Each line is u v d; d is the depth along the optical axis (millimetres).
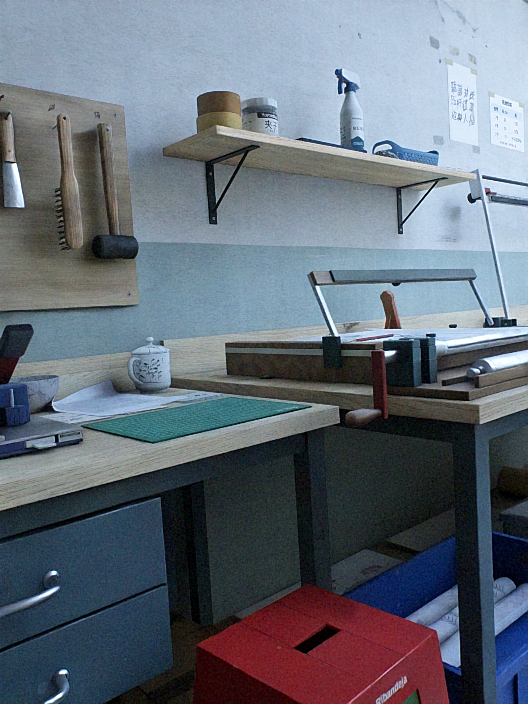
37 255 1286
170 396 1294
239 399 1171
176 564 1549
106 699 792
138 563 820
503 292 2238
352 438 1996
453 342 1082
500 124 2601
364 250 2020
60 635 749
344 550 1979
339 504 1959
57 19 1321
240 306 1673
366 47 2009
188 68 1547
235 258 1659
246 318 1688
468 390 911
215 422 949
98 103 1371
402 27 2136
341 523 1967
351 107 1751
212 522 1622
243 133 1387
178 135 1531
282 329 1749
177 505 1548
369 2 2015
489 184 2552
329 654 755
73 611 760
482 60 2498
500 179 2428
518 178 2720
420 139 2219
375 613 847
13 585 710
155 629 839
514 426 1004
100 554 783
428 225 2262
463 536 938
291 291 1801
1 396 901
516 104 2692
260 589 1740
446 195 2339
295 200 1805
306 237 1839
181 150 1457
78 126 1341
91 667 777
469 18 2426
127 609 810
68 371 1328
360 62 1990
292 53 1787
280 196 1765
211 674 773
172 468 859
